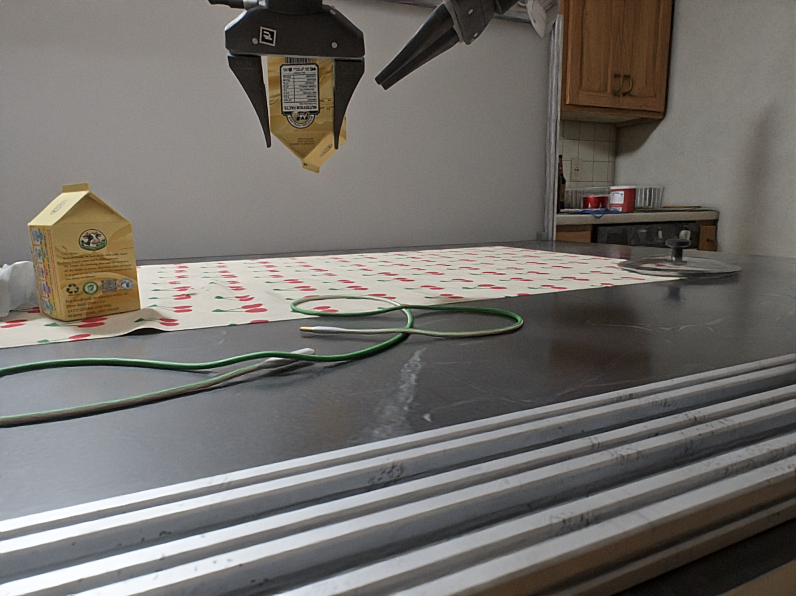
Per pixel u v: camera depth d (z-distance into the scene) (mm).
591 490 189
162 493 170
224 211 1289
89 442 254
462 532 165
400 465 189
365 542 149
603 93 2284
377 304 602
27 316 567
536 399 300
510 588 130
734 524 168
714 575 156
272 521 154
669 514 154
